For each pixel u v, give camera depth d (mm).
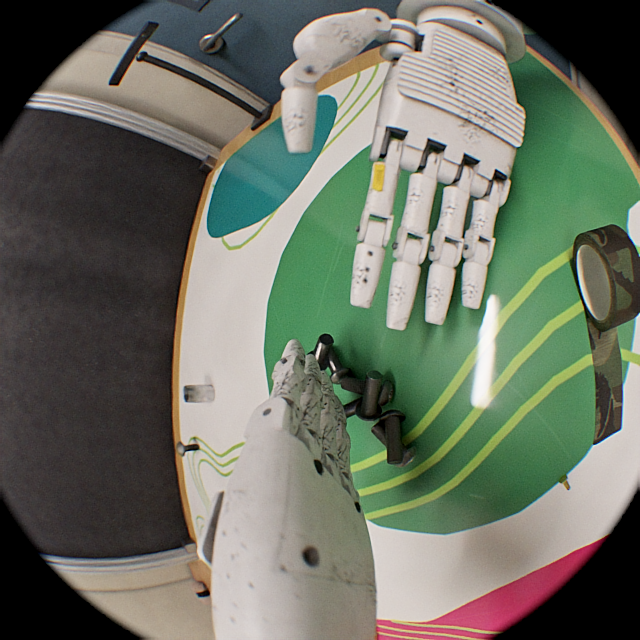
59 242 291
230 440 322
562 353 105
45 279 271
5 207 133
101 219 371
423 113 75
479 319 150
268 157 370
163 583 400
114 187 385
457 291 163
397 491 165
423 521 143
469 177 94
